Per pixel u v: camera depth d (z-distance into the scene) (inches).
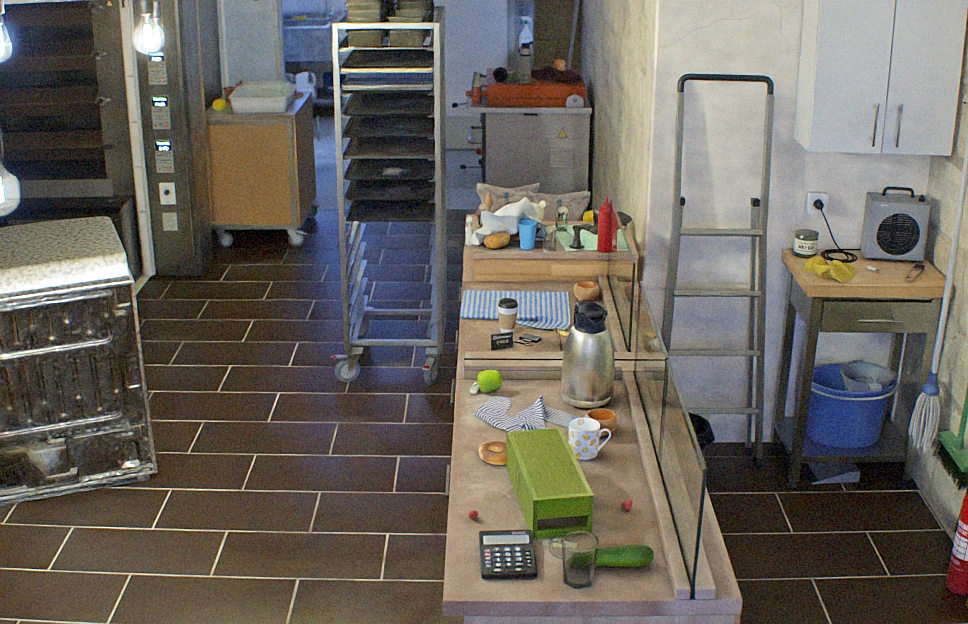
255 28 305.37
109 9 248.61
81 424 175.60
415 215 209.69
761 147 176.91
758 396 184.94
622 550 99.92
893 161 177.27
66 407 173.67
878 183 178.73
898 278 169.69
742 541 167.86
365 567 162.11
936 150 166.72
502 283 166.87
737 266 184.43
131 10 247.88
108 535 168.68
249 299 259.11
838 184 178.93
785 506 176.82
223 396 212.97
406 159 216.76
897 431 186.99
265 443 196.14
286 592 156.28
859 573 159.48
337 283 268.58
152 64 251.95
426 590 157.05
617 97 222.23
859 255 179.43
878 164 177.51
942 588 155.34
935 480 174.87
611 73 234.13
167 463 189.32
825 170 178.09
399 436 198.79
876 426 181.19
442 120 222.26
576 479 106.56
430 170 209.24
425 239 298.79
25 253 171.34
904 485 181.30
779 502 178.06
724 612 96.49
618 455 119.56
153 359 228.37
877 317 169.56
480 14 369.41
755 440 188.41
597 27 260.78
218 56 305.59
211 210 280.72
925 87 163.10
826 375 186.82
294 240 292.43
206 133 273.05
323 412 207.14
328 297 260.21
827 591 155.67
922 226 173.53
